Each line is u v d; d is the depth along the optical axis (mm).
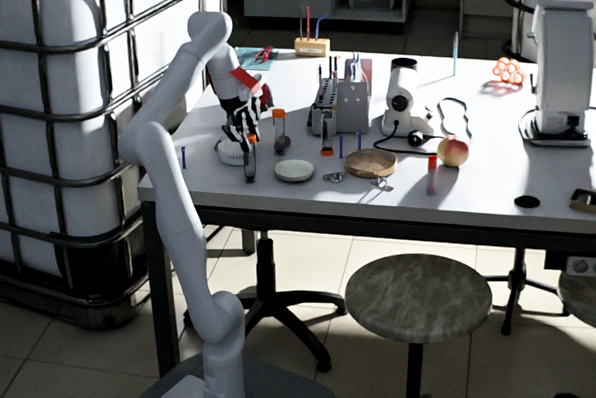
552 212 2305
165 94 2170
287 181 2464
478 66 3156
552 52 2526
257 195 2402
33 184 3081
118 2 2927
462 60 3204
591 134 2691
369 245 3689
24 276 3280
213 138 2694
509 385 2944
